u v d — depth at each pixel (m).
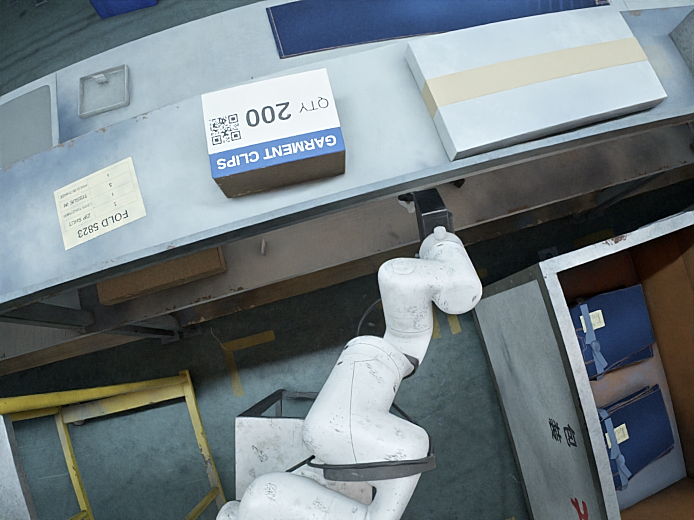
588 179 1.195
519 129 0.689
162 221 0.706
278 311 1.928
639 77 0.712
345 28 1.266
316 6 1.282
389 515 0.486
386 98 0.743
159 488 1.792
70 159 0.725
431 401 1.865
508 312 1.401
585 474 1.092
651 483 1.627
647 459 1.535
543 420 1.317
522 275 1.221
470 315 1.927
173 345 1.900
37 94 1.241
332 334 1.912
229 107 0.643
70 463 1.652
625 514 1.565
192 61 1.253
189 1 2.206
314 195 0.713
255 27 1.273
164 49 1.262
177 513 1.773
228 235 0.680
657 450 1.539
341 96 0.743
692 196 2.030
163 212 0.708
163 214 0.708
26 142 1.213
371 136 0.731
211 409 1.855
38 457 1.801
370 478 0.492
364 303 1.935
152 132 0.733
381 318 1.924
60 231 0.703
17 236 0.701
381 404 0.548
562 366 1.114
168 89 1.237
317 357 1.896
